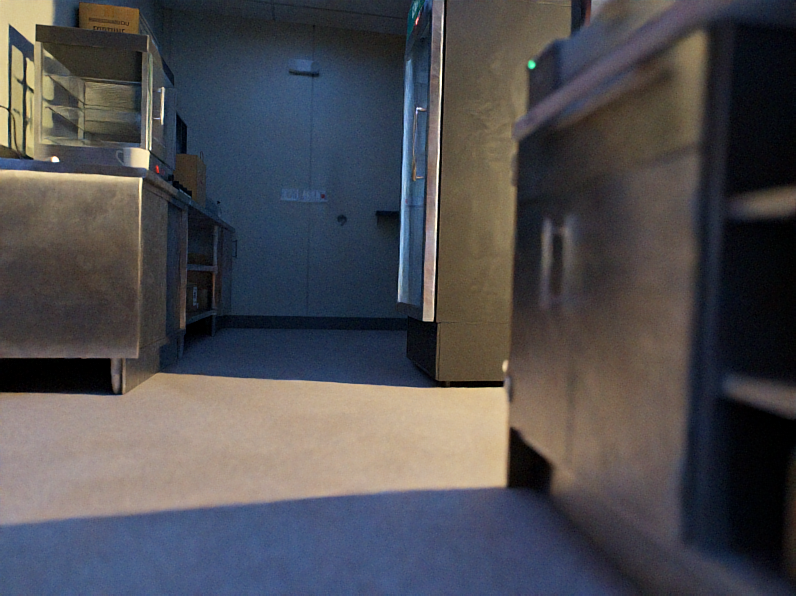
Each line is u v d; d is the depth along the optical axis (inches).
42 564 33.90
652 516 28.49
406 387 92.58
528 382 44.44
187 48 177.47
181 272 111.44
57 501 43.12
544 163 42.47
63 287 77.65
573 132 37.97
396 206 191.76
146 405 74.74
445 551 37.06
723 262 25.64
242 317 183.87
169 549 36.20
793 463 23.60
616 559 35.83
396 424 68.92
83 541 36.92
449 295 91.85
